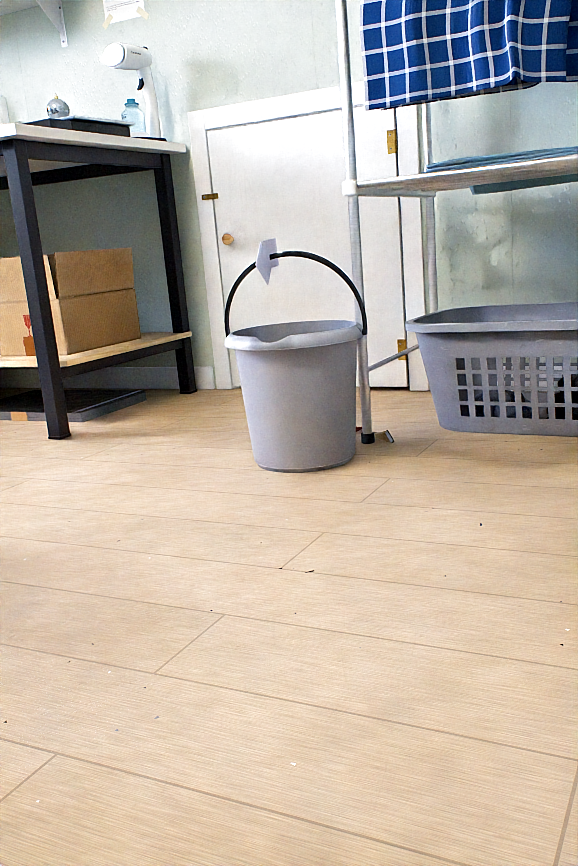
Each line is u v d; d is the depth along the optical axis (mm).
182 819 670
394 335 2362
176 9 2439
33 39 2690
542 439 1731
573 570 1076
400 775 701
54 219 2829
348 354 1612
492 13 1487
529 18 1469
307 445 1612
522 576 1071
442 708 792
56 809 697
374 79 1615
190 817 672
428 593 1043
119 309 2427
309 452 1616
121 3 2515
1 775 750
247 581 1128
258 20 2335
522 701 793
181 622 1021
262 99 2372
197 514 1431
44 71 2701
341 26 1627
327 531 1294
